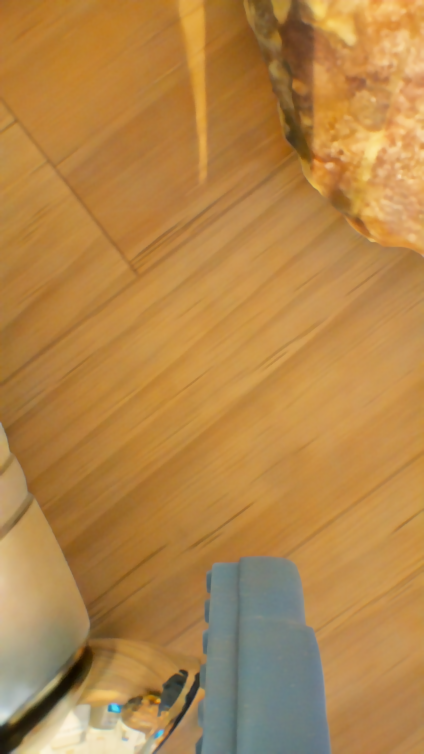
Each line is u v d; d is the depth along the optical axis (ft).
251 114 0.676
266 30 0.596
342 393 0.683
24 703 0.573
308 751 0.466
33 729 0.575
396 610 0.689
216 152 0.678
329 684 0.692
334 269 0.680
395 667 0.691
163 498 0.689
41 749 0.568
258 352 0.683
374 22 0.574
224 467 0.687
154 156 0.679
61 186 0.681
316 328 0.682
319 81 0.591
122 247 0.682
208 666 0.529
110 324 0.685
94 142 0.680
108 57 0.677
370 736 0.693
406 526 0.686
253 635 0.544
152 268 0.682
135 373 0.686
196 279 0.682
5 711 0.569
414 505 0.685
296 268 0.680
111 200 0.681
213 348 0.684
